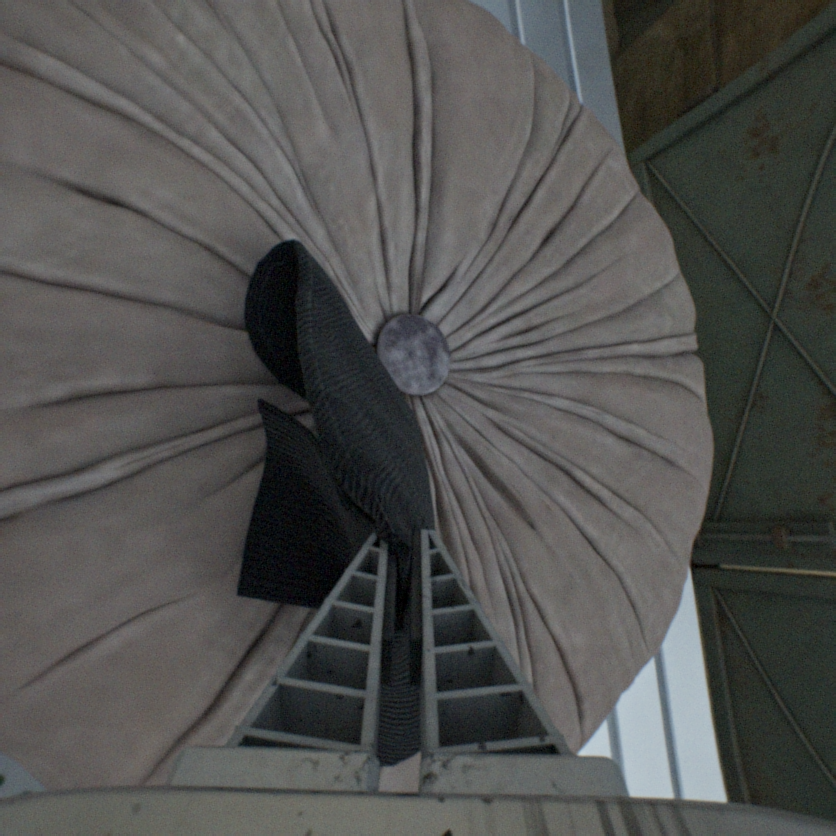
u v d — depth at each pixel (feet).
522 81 0.883
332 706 0.271
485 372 0.869
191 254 0.600
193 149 0.617
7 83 0.547
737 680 4.324
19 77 0.558
